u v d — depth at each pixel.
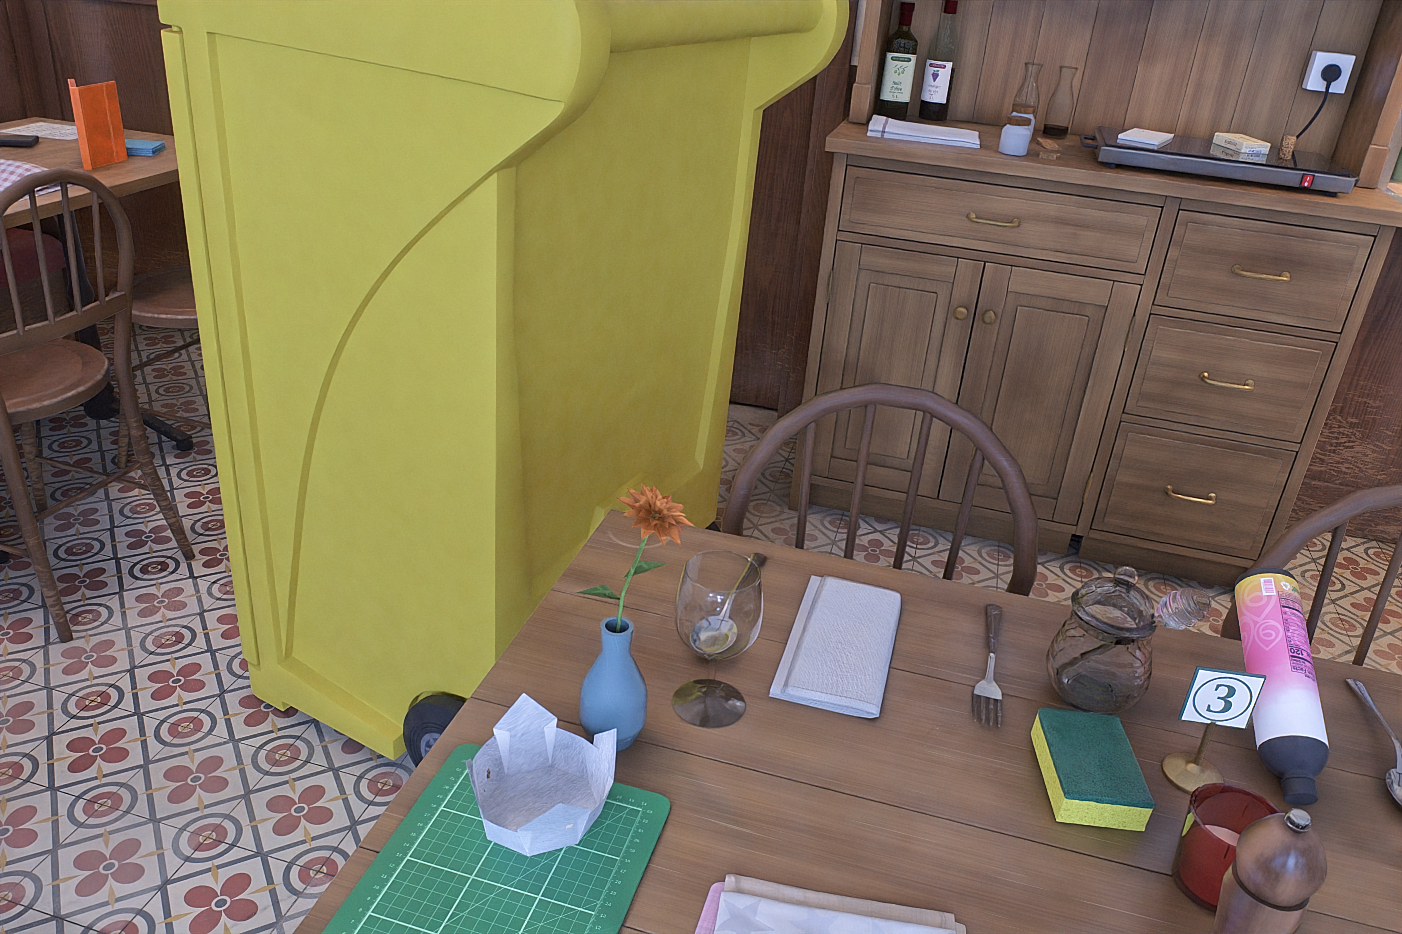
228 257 1.547
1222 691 0.841
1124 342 2.360
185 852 1.653
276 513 1.749
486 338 1.405
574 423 1.682
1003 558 2.635
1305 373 2.281
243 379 1.636
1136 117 2.564
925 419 1.235
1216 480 2.432
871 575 1.124
